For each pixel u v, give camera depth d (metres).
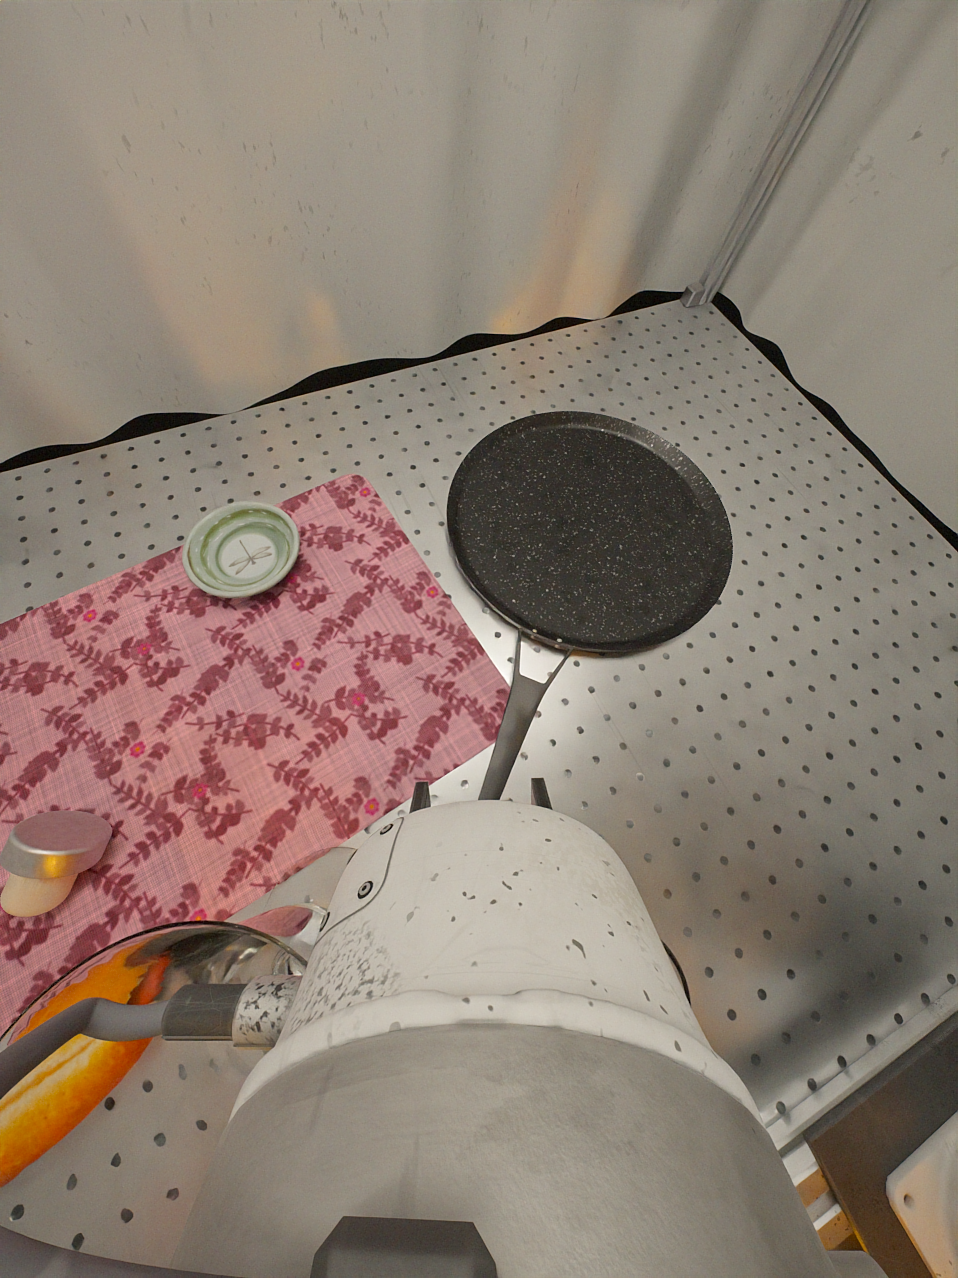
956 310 0.356
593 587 0.360
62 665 0.316
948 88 0.321
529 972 0.059
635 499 0.398
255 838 0.280
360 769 0.299
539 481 0.401
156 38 0.230
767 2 0.334
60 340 0.334
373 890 0.079
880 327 0.401
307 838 0.281
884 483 0.427
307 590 0.349
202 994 0.078
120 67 0.231
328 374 0.572
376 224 0.353
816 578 0.380
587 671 0.336
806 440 0.444
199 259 0.314
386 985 0.060
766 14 0.340
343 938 0.072
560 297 0.479
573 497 0.395
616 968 0.062
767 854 0.293
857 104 0.370
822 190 0.407
